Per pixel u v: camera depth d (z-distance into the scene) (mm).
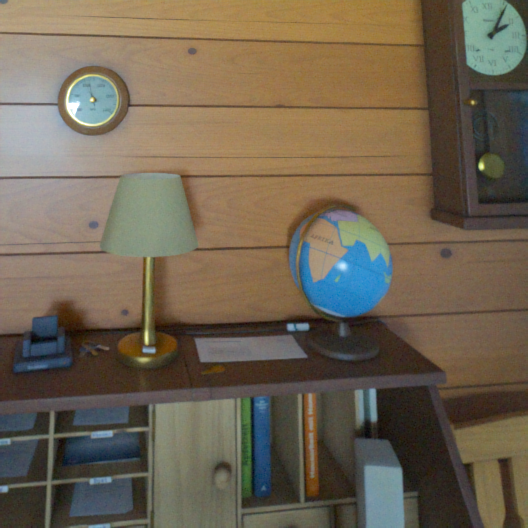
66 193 1183
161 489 927
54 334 1026
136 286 1173
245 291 1206
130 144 1221
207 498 935
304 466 990
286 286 1222
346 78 1327
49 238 1163
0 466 941
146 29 1271
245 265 1216
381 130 1318
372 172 1297
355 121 1312
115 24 1262
